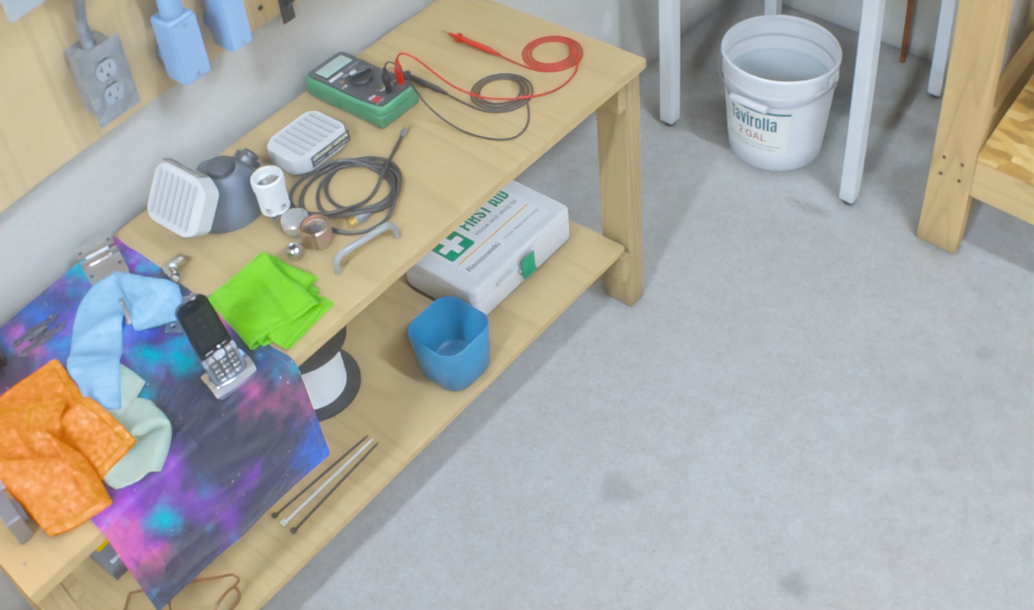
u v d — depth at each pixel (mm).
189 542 1391
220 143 1737
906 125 2497
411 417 1835
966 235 2249
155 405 1367
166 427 1330
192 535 1390
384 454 1788
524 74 1785
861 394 1999
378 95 1709
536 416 2021
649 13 2602
